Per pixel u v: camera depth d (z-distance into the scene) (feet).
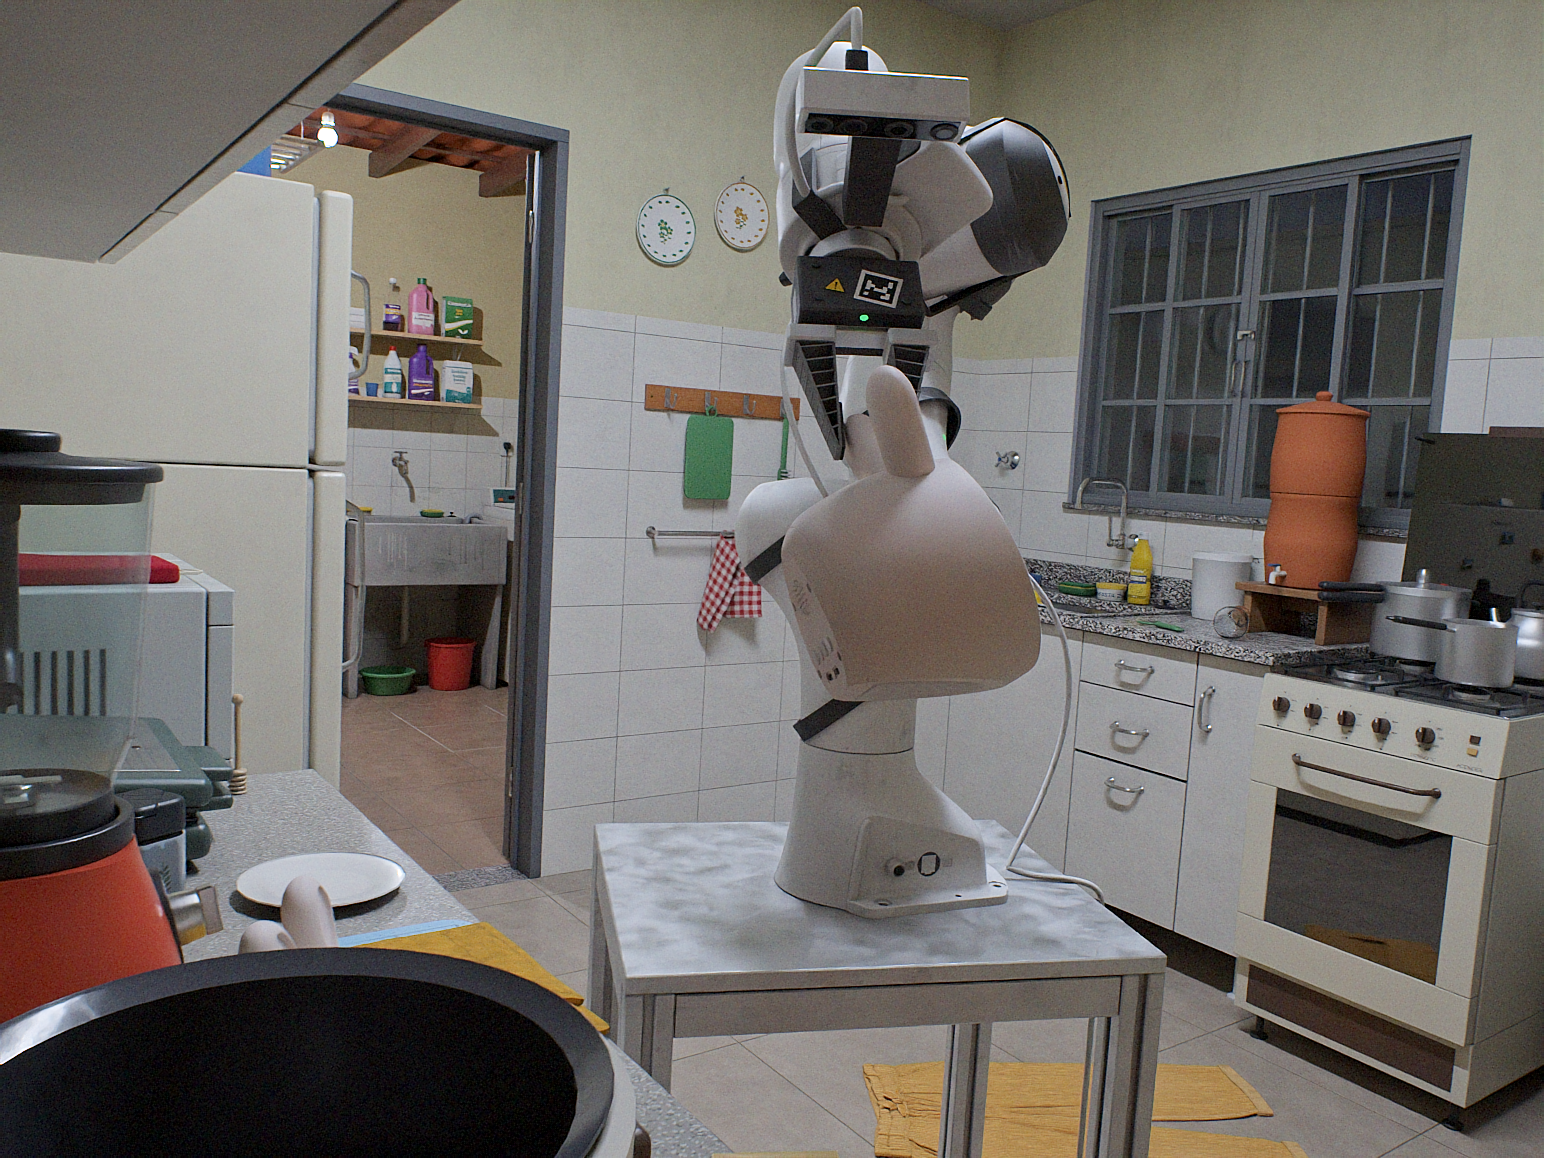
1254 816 8.857
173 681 4.630
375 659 20.868
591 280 11.265
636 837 4.177
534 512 11.409
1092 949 3.415
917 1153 7.269
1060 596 12.739
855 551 1.905
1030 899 3.789
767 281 12.388
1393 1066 8.119
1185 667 9.884
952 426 4.030
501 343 21.549
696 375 12.021
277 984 1.686
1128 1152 3.469
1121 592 12.297
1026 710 11.314
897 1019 3.250
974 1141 4.623
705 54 11.686
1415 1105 8.213
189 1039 1.633
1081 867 10.792
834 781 3.652
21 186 2.773
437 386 20.971
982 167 2.603
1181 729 9.920
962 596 1.880
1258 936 8.838
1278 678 8.766
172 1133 1.629
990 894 3.731
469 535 19.549
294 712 6.673
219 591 4.691
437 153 20.371
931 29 13.253
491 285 21.324
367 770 15.002
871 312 2.270
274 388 6.426
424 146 19.412
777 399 12.559
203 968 1.665
